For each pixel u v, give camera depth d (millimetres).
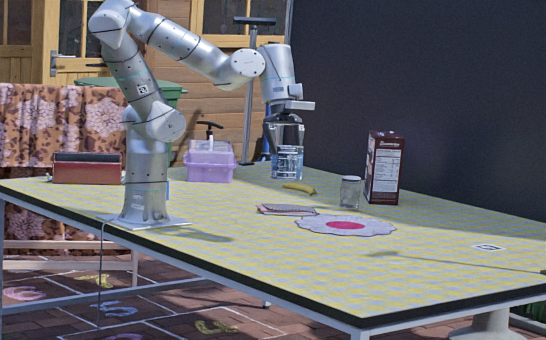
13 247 5393
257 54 3182
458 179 4068
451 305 2778
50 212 3721
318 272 2979
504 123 3886
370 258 3164
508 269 3120
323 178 4442
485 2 3907
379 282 2910
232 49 7536
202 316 4788
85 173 4030
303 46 4657
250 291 2922
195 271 3106
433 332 4732
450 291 2858
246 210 3741
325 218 3670
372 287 2858
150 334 4510
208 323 4694
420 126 4190
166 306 4904
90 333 4481
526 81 3800
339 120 4527
